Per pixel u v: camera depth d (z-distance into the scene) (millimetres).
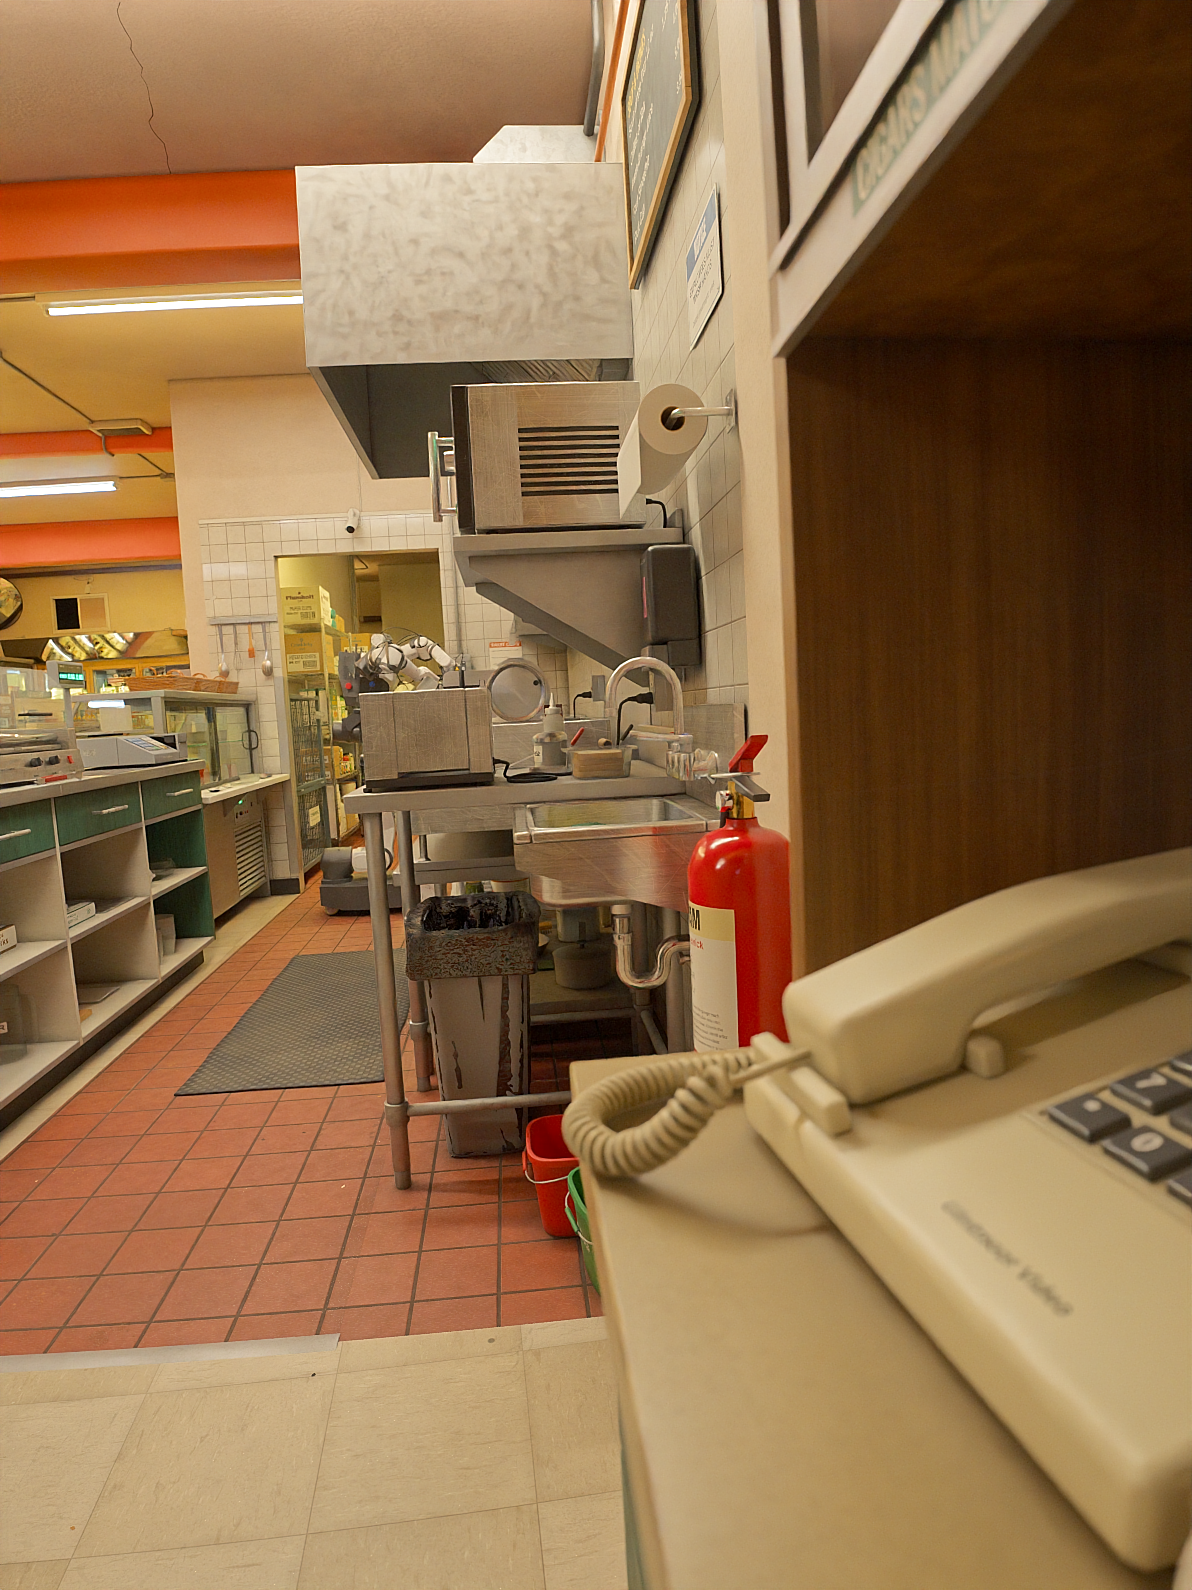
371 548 5411
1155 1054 259
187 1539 1109
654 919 2625
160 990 3512
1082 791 386
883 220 250
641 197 1990
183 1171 2109
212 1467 1228
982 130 221
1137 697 384
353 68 2732
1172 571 380
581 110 3016
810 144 326
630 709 2834
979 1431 180
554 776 2008
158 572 10778
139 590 10777
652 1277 240
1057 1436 158
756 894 1098
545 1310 1557
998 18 186
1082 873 318
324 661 6685
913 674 374
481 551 1842
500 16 2551
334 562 9710
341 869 4914
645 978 1706
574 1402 1335
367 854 1917
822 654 370
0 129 2852
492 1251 1743
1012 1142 237
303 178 2234
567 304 2326
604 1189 287
